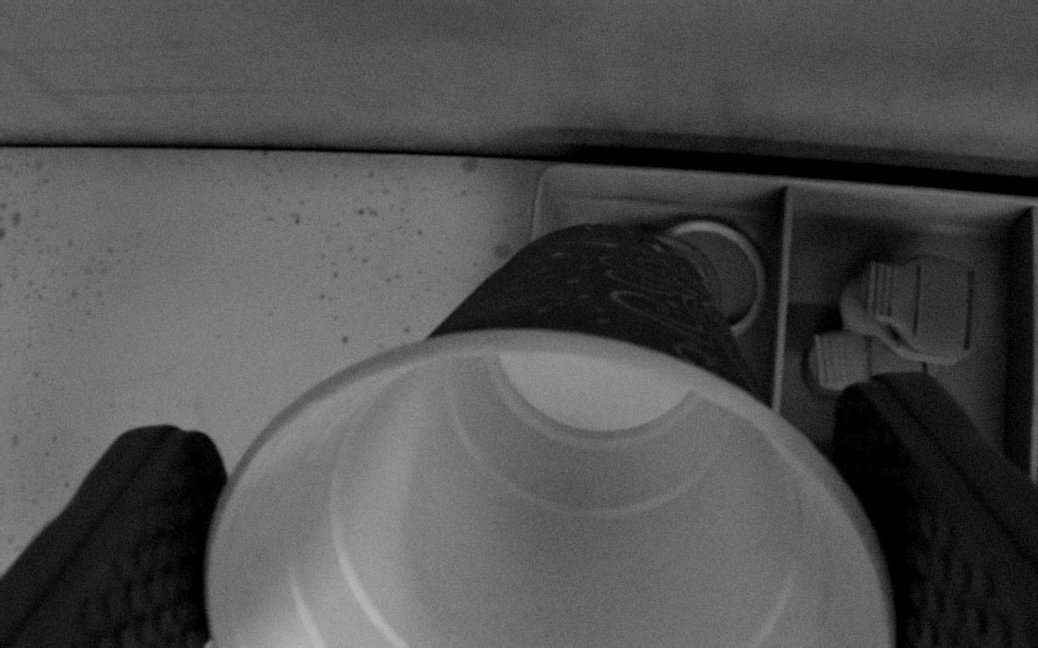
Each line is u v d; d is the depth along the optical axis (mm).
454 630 144
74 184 462
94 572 81
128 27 333
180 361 426
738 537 147
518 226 410
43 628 73
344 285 419
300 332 417
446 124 398
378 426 138
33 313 449
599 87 345
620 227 184
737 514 152
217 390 419
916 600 87
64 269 451
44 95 409
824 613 108
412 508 153
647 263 153
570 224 401
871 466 102
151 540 95
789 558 122
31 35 345
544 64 332
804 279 377
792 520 121
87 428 427
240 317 425
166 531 99
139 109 417
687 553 158
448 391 177
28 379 440
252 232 434
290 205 434
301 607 119
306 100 388
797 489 117
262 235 433
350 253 422
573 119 377
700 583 149
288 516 114
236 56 352
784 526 127
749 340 376
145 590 91
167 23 328
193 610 102
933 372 340
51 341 443
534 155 422
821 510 101
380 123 405
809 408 365
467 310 131
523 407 204
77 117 434
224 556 102
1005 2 246
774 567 128
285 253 428
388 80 360
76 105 418
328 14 312
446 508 163
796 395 367
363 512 137
